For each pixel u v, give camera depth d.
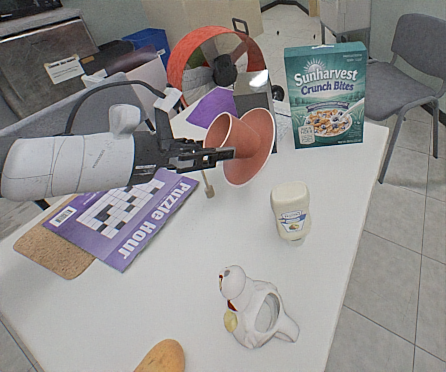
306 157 0.707
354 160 0.687
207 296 0.447
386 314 0.958
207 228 0.552
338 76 0.629
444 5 1.602
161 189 0.635
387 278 1.056
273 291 0.392
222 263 0.491
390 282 1.043
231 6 3.083
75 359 0.389
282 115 0.871
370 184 0.620
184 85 1.677
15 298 0.463
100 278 0.482
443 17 1.629
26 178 0.268
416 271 1.070
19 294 0.468
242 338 0.358
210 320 0.419
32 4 1.716
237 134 0.451
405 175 1.482
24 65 1.597
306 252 0.498
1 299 0.463
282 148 0.743
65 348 0.401
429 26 1.449
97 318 0.431
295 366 0.368
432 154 1.603
